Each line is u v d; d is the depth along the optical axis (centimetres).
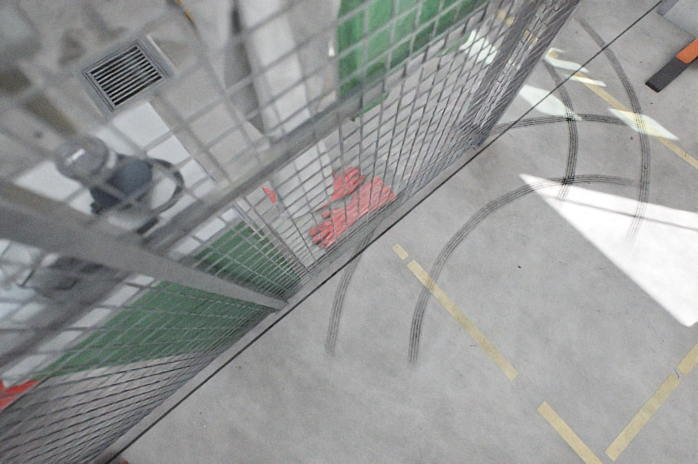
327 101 182.7
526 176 169.5
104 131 72.3
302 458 133.3
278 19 40.0
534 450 134.1
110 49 24.5
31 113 28.1
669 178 169.1
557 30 106.4
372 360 144.2
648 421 137.3
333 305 151.0
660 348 145.5
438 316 149.5
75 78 187.6
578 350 145.2
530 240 159.7
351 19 49.8
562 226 161.7
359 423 137.0
